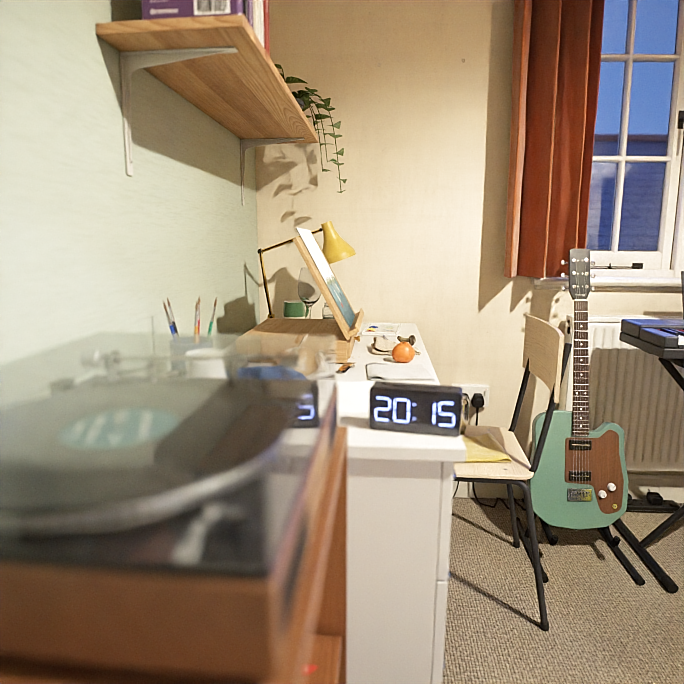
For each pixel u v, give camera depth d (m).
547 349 1.423
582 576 1.600
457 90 1.836
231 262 1.656
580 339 1.707
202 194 1.376
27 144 0.685
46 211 0.731
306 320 1.642
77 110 0.798
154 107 1.072
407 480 0.802
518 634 1.361
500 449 1.451
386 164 1.906
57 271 0.760
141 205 1.026
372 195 1.932
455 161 1.884
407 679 0.874
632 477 2.046
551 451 1.707
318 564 0.428
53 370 0.755
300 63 1.862
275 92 1.186
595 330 1.863
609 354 1.880
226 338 1.616
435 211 1.924
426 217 1.931
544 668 1.245
